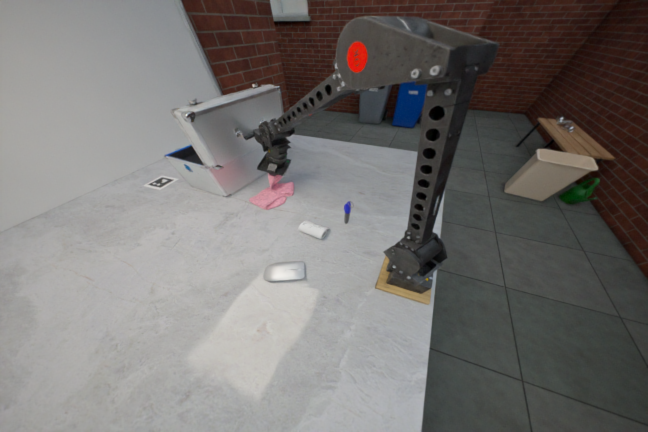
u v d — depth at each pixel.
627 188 1.706
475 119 3.694
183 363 0.396
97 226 0.668
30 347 0.417
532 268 1.446
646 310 1.231
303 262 0.548
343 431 0.328
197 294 0.497
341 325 0.444
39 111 0.633
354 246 0.601
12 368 0.391
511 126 3.434
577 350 1.083
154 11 0.784
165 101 0.925
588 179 2.084
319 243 0.610
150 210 0.724
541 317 1.205
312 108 0.357
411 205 0.322
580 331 1.150
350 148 1.076
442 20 2.579
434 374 1.012
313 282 0.518
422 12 2.577
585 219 1.803
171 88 0.928
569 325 1.173
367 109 3.346
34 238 0.631
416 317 0.455
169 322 0.450
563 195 1.986
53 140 0.678
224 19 1.106
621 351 1.079
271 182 0.748
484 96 3.867
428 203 0.293
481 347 1.096
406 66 0.181
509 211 1.885
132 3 0.725
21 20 0.554
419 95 2.917
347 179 0.861
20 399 0.359
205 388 0.368
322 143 1.123
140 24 0.763
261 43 1.379
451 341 1.117
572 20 2.837
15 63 0.569
